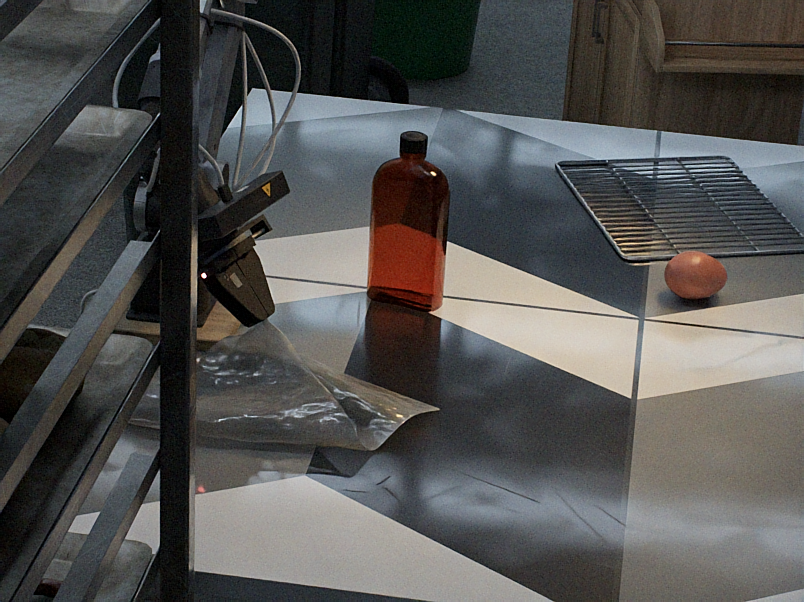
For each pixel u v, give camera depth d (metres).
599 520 1.988
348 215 2.620
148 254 1.499
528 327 2.359
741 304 2.450
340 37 4.368
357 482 2.025
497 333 2.341
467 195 2.703
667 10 3.947
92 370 1.556
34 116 1.216
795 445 2.146
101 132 1.487
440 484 2.031
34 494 1.391
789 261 2.572
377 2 5.196
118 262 1.516
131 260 1.521
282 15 3.808
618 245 2.569
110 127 1.488
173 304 1.549
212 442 2.079
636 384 2.248
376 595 1.852
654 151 2.888
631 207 2.700
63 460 1.434
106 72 1.325
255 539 1.920
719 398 2.230
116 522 1.542
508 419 2.159
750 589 1.894
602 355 2.307
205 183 2.130
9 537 1.342
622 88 4.155
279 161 2.771
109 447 1.446
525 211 2.666
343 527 1.949
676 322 2.395
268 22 3.817
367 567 1.889
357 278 2.451
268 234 2.551
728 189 2.777
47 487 1.401
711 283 2.425
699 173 2.808
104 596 1.614
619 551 1.940
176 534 1.640
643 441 2.134
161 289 1.545
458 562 1.906
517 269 2.502
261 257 2.489
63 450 1.447
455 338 2.323
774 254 2.588
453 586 1.869
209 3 2.187
